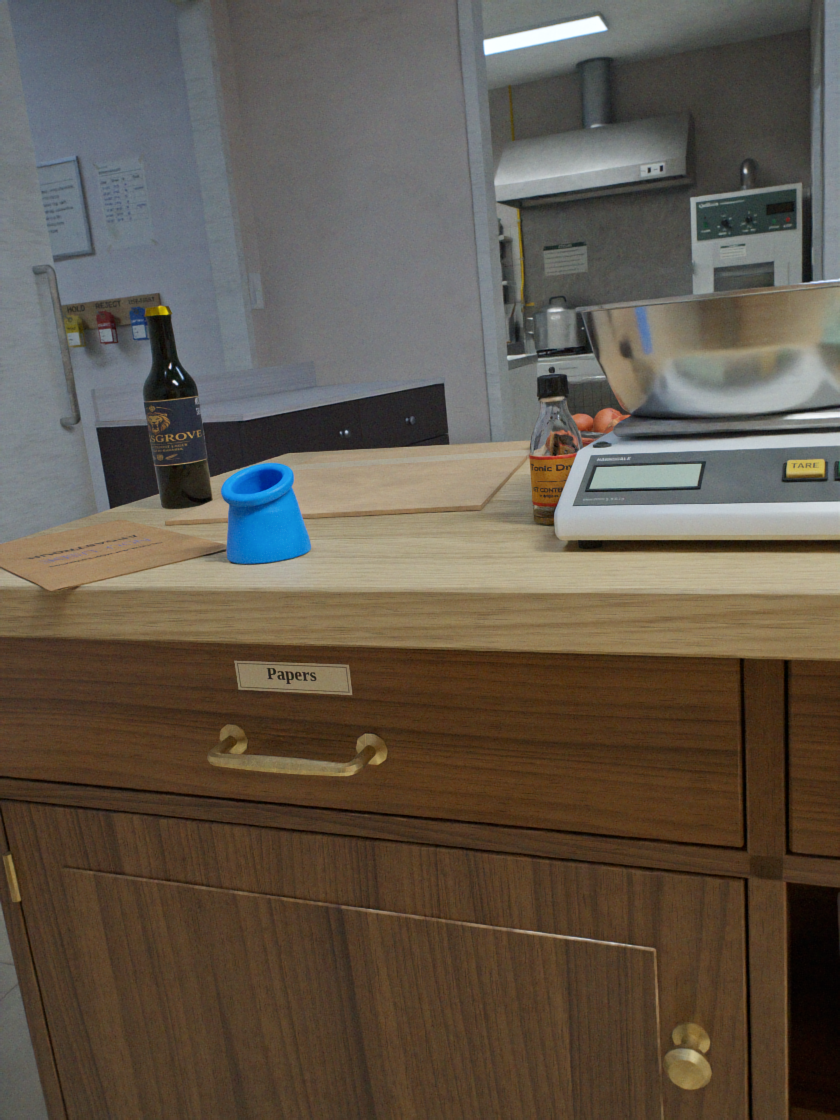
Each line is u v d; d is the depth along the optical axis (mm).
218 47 3126
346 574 639
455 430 3267
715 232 6060
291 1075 764
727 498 600
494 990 675
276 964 740
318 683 665
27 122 2273
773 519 579
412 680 639
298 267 3318
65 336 2310
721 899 600
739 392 652
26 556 803
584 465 674
